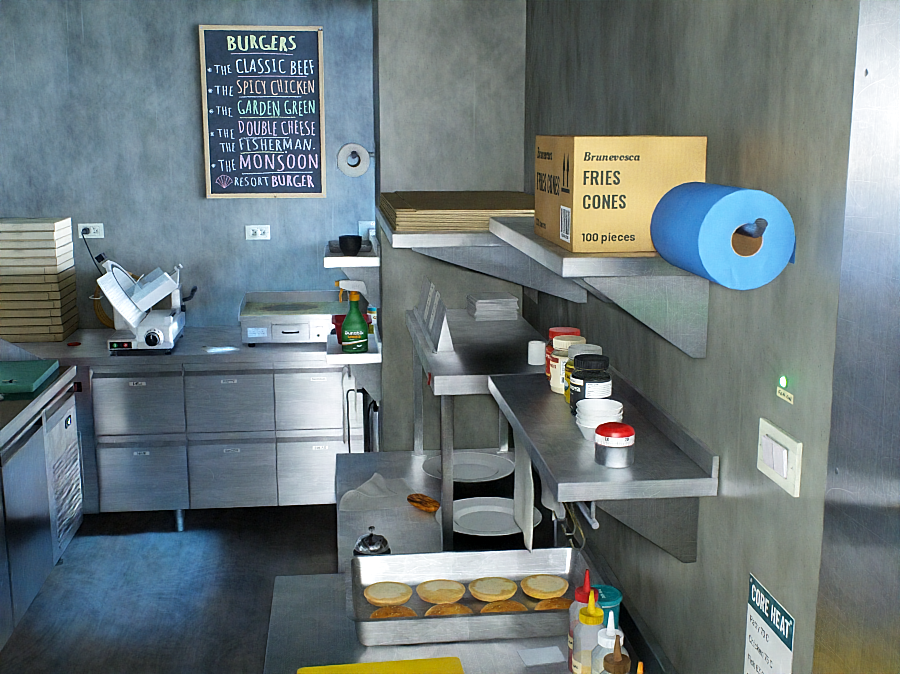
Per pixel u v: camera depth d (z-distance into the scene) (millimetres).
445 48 3118
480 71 3142
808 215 1300
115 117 5150
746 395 1509
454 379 2359
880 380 1134
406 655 2019
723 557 1613
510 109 3174
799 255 1328
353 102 5263
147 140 5188
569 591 2296
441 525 2458
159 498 4841
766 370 1437
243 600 4233
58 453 4235
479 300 3018
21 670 3685
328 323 4863
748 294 1494
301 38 5165
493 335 2814
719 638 1638
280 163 5268
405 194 2918
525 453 2085
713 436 1645
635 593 2099
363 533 2629
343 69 5227
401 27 3093
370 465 3160
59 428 4259
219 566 4562
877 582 1150
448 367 2436
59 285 4955
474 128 3172
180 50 5124
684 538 1717
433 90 3138
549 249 1627
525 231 1912
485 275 3262
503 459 3145
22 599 3714
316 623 2150
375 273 3316
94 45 5076
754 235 1267
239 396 4792
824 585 1276
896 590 1111
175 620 4061
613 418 1790
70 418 4413
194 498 4860
